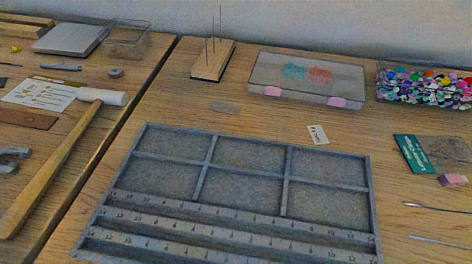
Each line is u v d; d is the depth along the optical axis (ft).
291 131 1.351
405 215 1.079
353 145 1.301
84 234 0.970
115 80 1.575
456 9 1.486
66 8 1.992
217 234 0.978
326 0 1.583
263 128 1.360
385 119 1.415
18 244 0.983
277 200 1.095
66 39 1.751
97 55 1.729
